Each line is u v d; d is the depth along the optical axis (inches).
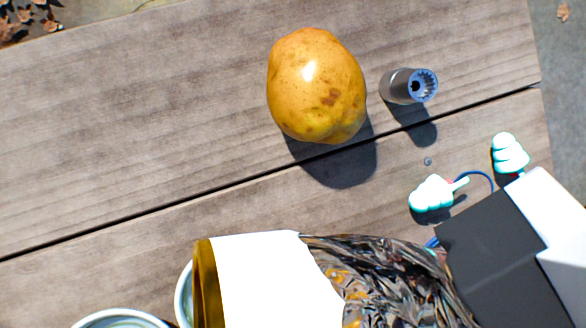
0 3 39.52
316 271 2.43
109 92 13.59
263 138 14.88
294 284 2.34
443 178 16.68
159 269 14.64
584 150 57.33
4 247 13.43
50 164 13.46
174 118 14.13
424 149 16.34
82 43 13.24
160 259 14.60
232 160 14.73
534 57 16.95
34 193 13.46
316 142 14.02
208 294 2.25
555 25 53.86
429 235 16.85
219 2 14.00
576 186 57.74
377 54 15.44
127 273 14.41
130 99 13.76
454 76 16.24
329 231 15.88
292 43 12.74
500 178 17.27
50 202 13.60
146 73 13.77
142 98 13.83
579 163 57.38
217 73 14.26
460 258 1.98
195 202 14.67
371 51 15.38
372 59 15.42
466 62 16.28
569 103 55.78
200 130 14.36
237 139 14.68
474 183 17.02
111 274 14.30
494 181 17.22
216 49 14.16
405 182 16.33
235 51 14.31
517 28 16.61
